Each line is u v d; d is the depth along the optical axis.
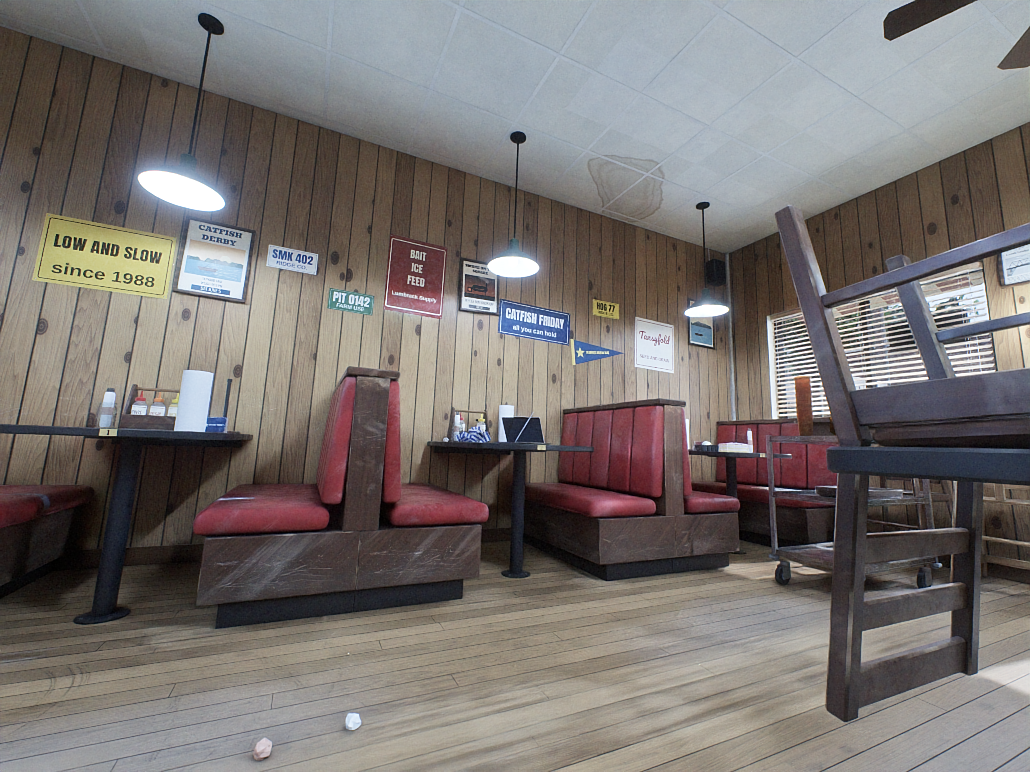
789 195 3.840
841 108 2.861
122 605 1.878
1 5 2.367
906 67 2.546
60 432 1.576
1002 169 3.010
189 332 2.696
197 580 2.235
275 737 1.085
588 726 1.171
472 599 2.101
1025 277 2.855
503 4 2.267
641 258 4.422
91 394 2.461
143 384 2.567
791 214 0.797
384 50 2.558
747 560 3.067
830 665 0.658
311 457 2.903
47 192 2.486
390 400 2.045
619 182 3.739
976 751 1.126
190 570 2.395
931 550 0.758
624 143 3.263
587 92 2.808
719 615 2.007
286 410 2.873
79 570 2.328
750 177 3.610
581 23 2.351
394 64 2.651
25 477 2.305
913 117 2.918
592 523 2.513
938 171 3.328
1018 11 2.211
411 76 2.733
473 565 2.113
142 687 1.278
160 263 2.674
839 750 1.111
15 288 2.379
